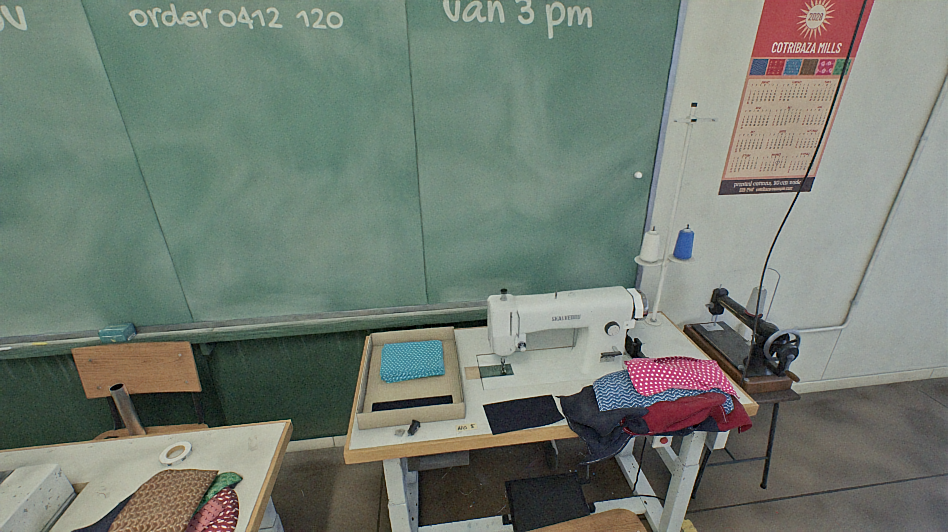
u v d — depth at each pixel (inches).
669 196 68.78
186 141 55.10
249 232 61.14
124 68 50.91
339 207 61.41
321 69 53.79
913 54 64.42
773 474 74.18
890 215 75.78
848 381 92.91
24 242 57.54
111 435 61.01
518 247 68.02
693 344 59.99
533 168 62.93
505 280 70.22
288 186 59.21
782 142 67.48
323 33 52.19
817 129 67.37
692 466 55.77
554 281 71.60
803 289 80.83
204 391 71.30
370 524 66.79
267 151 56.94
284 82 53.83
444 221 64.48
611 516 49.50
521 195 64.43
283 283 65.10
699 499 70.03
